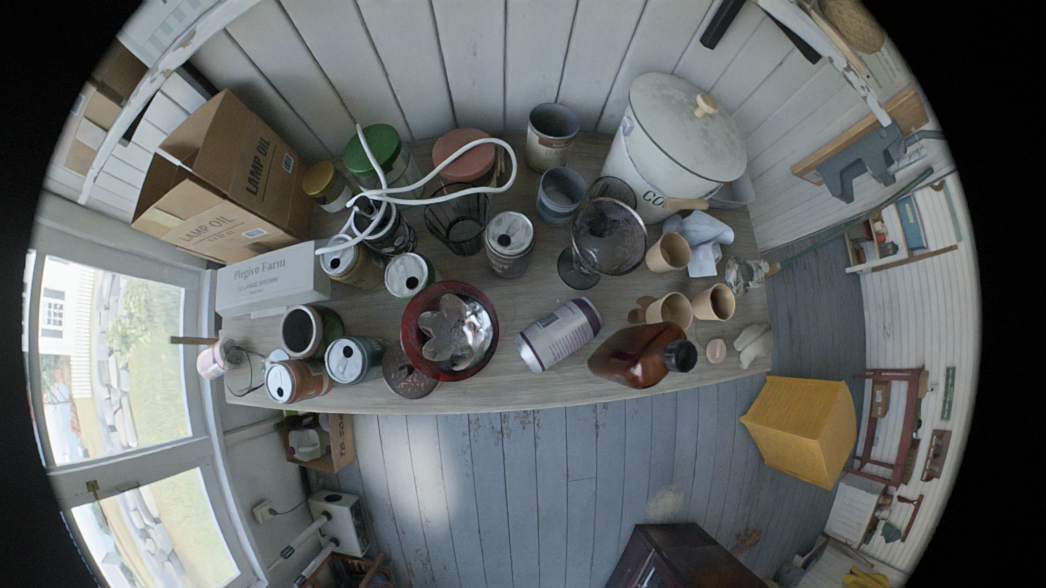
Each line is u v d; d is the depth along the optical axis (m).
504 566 1.233
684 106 0.263
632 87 0.279
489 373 0.457
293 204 0.412
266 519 0.823
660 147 0.276
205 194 0.222
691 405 1.293
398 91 0.356
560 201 0.474
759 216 0.798
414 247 0.462
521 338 0.408
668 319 0.455
